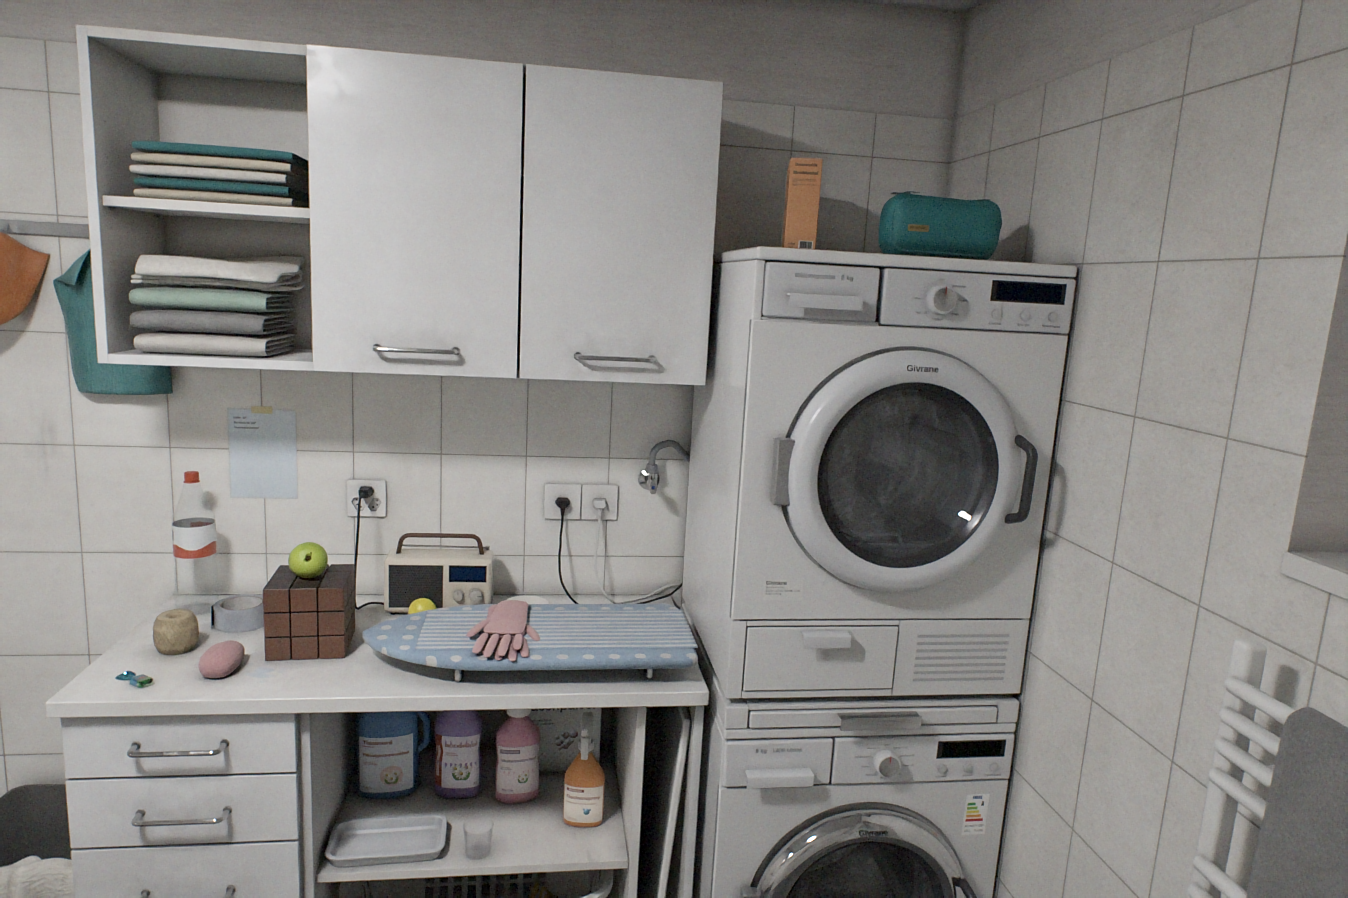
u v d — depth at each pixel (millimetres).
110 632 2038
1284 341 1145
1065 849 1584
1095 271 1542
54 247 1871
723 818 1688
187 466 1993
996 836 1786
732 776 1669
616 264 1731
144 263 1647
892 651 1670
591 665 1665
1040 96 1729
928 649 1684
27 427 1930
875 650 1664
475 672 1721
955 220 1631
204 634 1829
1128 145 1463
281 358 1735
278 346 1804
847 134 2066
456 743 1951
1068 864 1574
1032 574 1684
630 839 1784
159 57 1681
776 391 1543
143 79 1765
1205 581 1269
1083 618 1550
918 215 1626
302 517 2052
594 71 1658
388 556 1973
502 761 1954
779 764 1679
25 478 1949
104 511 1986
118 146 1669
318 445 2026
